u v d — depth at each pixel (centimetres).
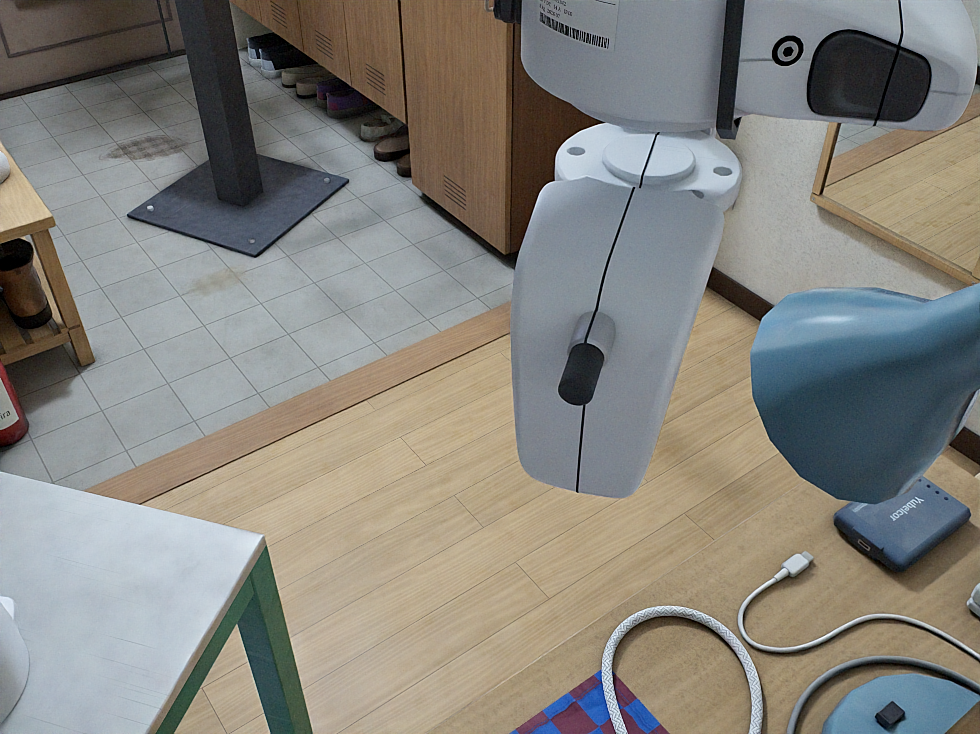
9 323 226.3
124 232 279.3
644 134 33.0
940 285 200.0
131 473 206.1
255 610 98.7
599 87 26.4
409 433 216.0
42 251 211.5
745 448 212.5
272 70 358.8
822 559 76.7
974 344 44.5
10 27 338.1
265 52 354.8
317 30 303.6
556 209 28.2
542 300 25.9
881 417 48.7
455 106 252.8
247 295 255.8
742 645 69.9
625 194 28.8
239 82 269.3
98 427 217.3
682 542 192.4
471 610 180.0
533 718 66.1
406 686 168.0
